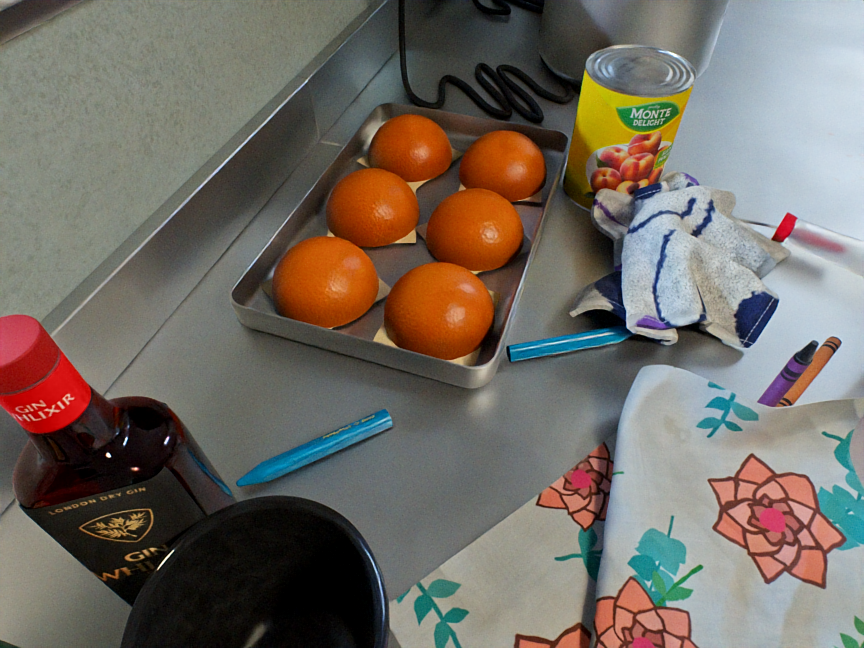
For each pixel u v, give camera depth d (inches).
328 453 12.51
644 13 19.84
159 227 14.21
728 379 13.85
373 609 8.10
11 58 10.40
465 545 11.34
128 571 8.63
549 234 17.40
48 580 11.00
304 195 18.82
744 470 12.26
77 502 7.14
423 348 13.92
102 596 10.80
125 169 13.50
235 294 14.83
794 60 24.59
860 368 14.01
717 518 11.48
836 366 14.06
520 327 15.00
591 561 11.06
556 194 18.68
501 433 12.96
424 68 24.53
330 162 20.03
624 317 14.32
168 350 14.65
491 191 16.69
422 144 18.53
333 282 14.44
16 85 10.60
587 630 10.28
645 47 16.76
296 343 14.74
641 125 15.54
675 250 13.83
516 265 16.42
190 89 14.89
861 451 12.56
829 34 26.21
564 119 21.70
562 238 17.27
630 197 17.15
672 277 13.81
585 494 11.95
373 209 16.43
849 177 19.09
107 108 12.61
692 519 11.26
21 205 11.26
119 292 13.44
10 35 10.31
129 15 12.57
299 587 10.23
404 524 11.63
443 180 19.13
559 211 18.11
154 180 14.46
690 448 12.45
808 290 15.74
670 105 15.21
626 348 14.51
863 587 10.70
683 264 13.65
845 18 27.33
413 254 16.77
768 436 12.23
